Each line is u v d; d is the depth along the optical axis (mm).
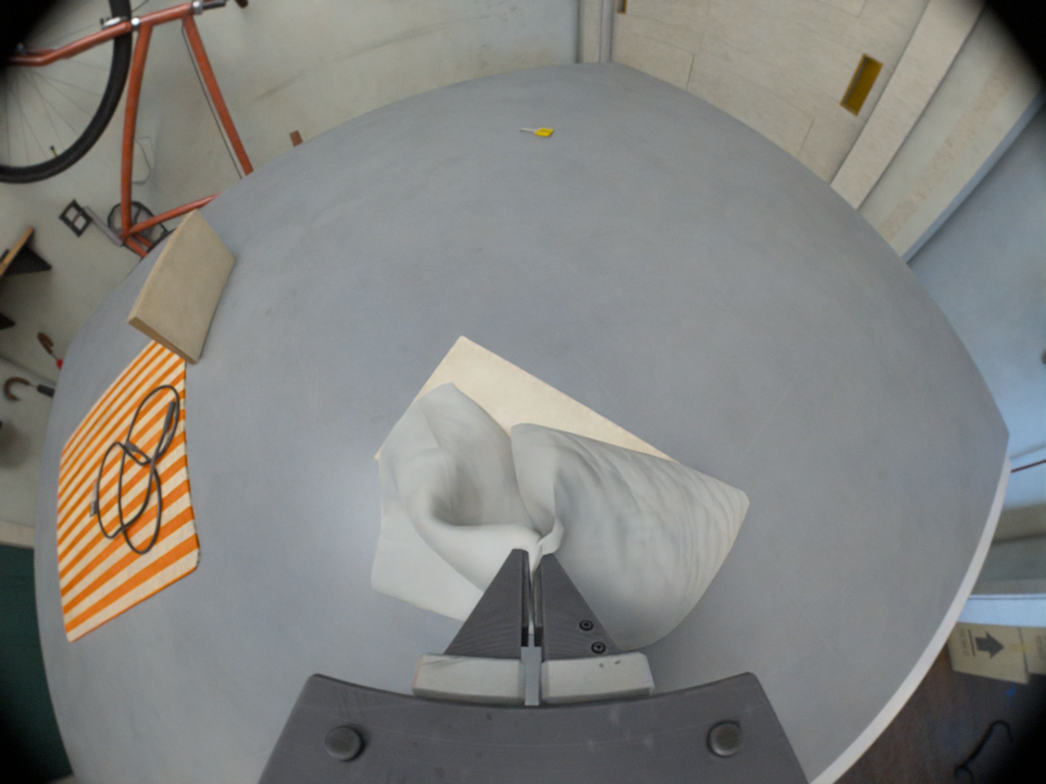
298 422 254
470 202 342
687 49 568
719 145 397
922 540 165
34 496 451
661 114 441
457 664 60
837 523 190
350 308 295
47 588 167
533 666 179
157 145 481
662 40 606
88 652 143
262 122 664
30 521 399
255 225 388
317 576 206
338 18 498
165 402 272
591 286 284
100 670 137
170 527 215
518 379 228
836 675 140
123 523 214
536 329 270
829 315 264
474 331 273
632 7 580
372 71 710
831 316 263
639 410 240
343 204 370
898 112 221
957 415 203
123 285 426
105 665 142
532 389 225
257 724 150
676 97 487
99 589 180
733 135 418
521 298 283
